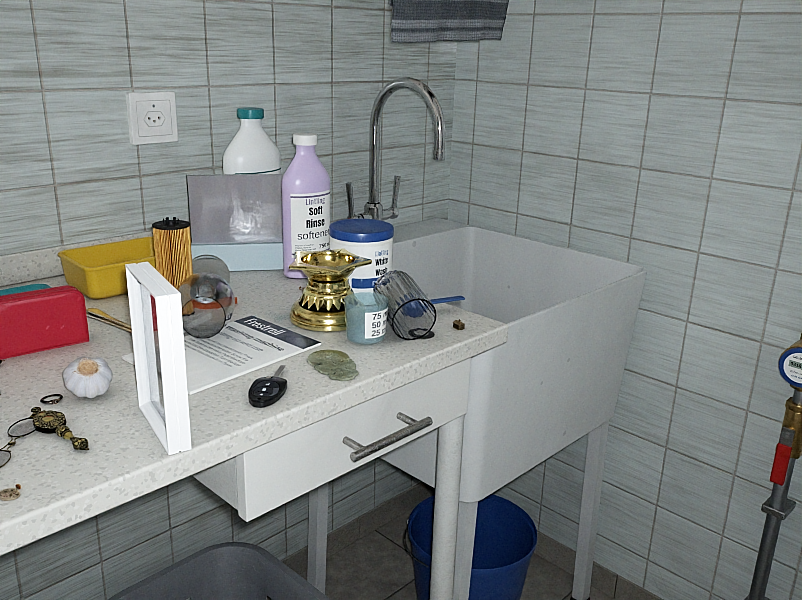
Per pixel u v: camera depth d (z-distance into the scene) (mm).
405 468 1421
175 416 742
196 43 1361
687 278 1559
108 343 1013
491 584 1593
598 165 1645
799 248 1395
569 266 1691
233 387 897
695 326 1570
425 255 1775
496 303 1854
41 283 1240
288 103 1535
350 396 911
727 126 1437
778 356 1465
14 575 1375
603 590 1886
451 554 1247
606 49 1574
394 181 1735
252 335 1042
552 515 1959
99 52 1245
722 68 1421
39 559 1402
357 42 1622
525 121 1752
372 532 2091
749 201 1439
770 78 1367
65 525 683
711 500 1632
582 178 1680
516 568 1606
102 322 1084
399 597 1854
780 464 1423
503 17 1517
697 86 1460
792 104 1351
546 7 1651
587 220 1694
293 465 893
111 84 1272
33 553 1390
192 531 1643
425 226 1850
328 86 1597
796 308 1422
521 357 1288
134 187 1347
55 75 1205
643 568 1795
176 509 1597
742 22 1380
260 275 1312
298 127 1569
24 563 1383
